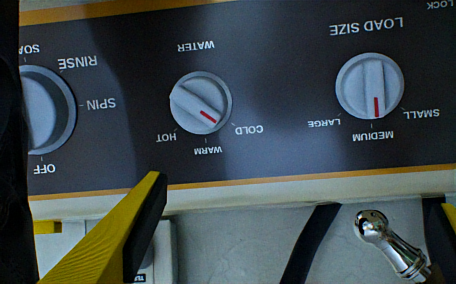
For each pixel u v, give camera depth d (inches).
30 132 16.48
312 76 16.12
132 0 16.41
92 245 3.95
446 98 15.76
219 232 23.17
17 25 10.01
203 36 16.32
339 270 22.15
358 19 15.69
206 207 17.49
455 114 15.81
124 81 16.87
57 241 24.21
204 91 15.84
